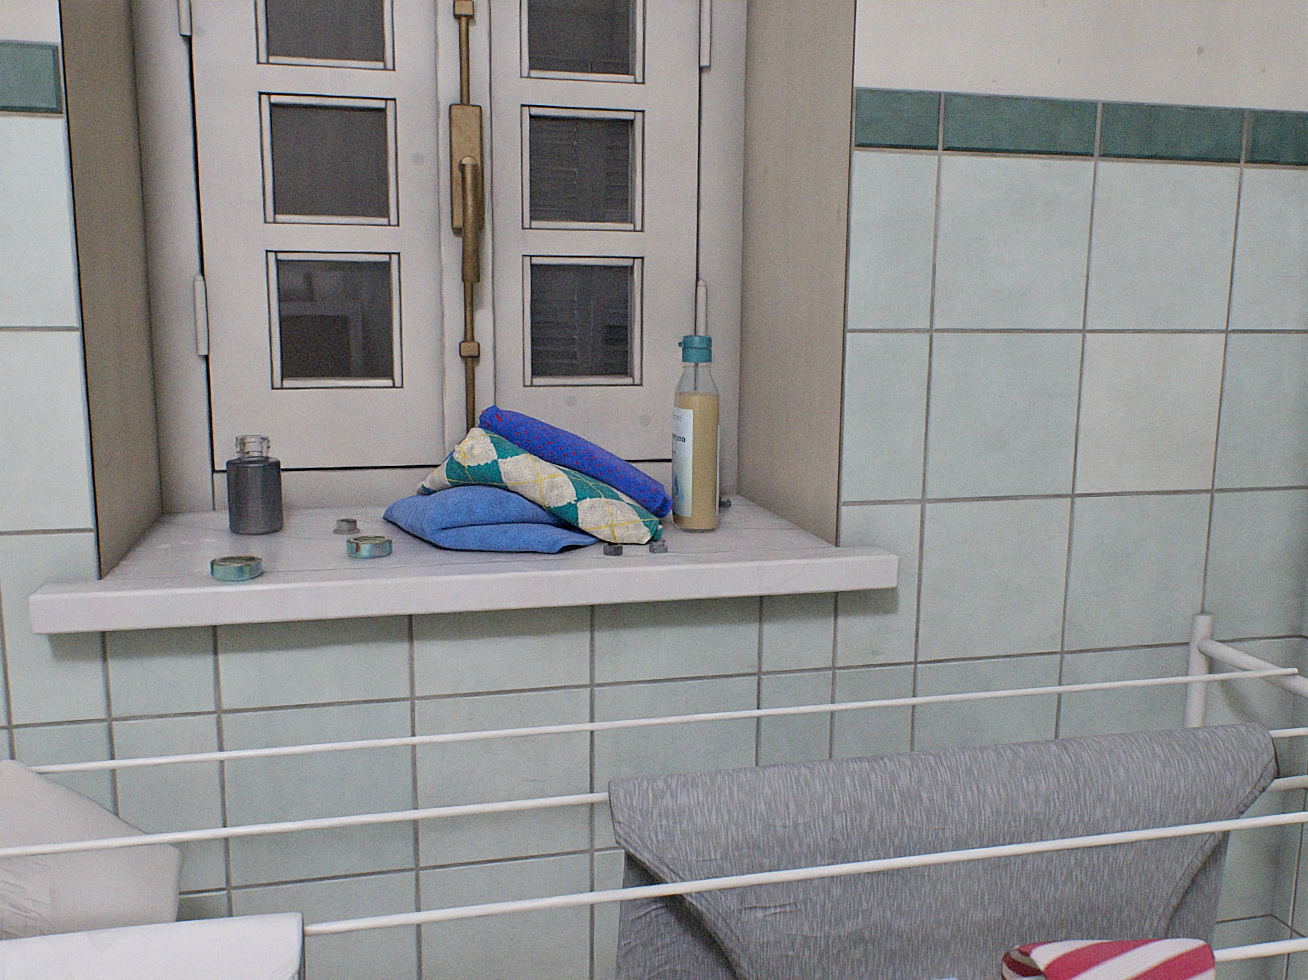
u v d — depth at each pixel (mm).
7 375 858
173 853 846
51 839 780
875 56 976
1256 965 1233
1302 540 1157
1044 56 1012
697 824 752
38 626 852
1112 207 1048
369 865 984
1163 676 1145
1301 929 1187
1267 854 1212
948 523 1062
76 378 869
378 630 953
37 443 870
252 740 944
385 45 1151
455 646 971
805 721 1059
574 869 1029
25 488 873
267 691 940
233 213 1138
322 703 953
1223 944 1218
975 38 994
